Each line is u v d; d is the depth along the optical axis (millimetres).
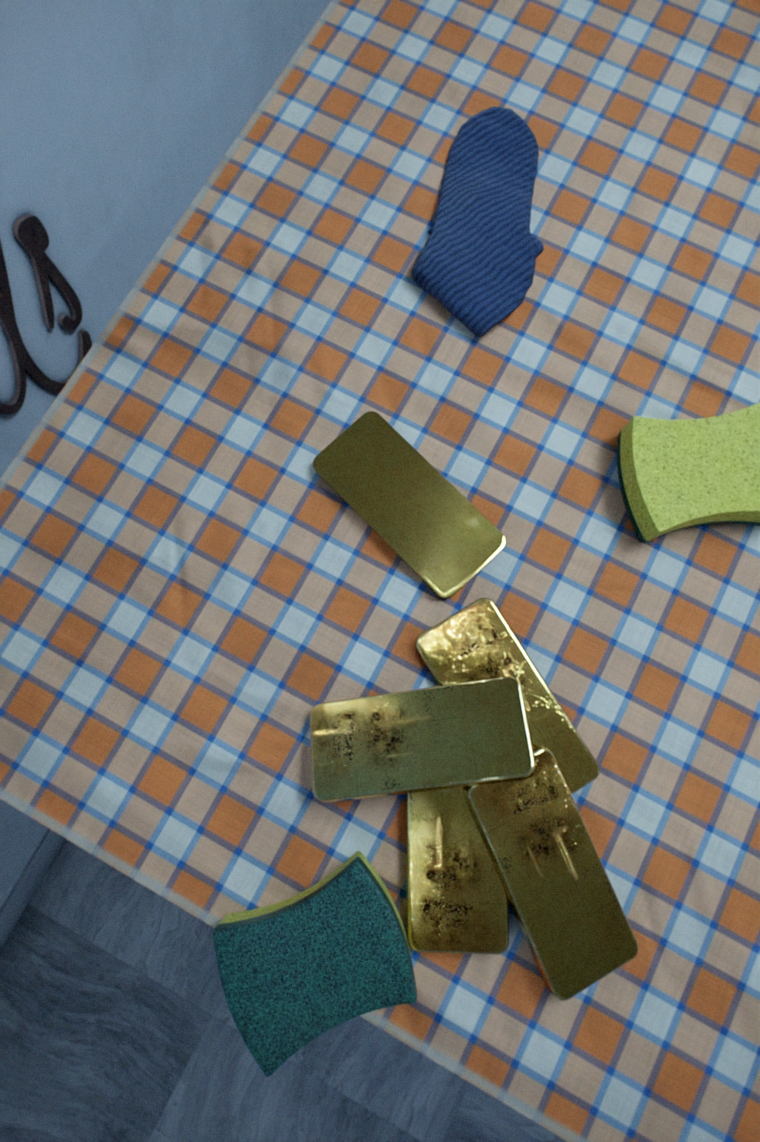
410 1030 335
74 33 438
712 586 383
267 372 411
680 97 454
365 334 417
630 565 385
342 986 315
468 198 423
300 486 396
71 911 1112
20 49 410
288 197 437
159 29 502
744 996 338
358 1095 1055
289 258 428
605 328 417
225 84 601
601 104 453
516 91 455
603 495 394
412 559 377
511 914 347
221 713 368
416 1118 1048
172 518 392
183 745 365
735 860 352
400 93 455
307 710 368
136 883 1121
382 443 392
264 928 320
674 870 351
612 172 441
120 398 408
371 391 408
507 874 328
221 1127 1046
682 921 346
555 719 359
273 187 439
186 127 580
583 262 427
